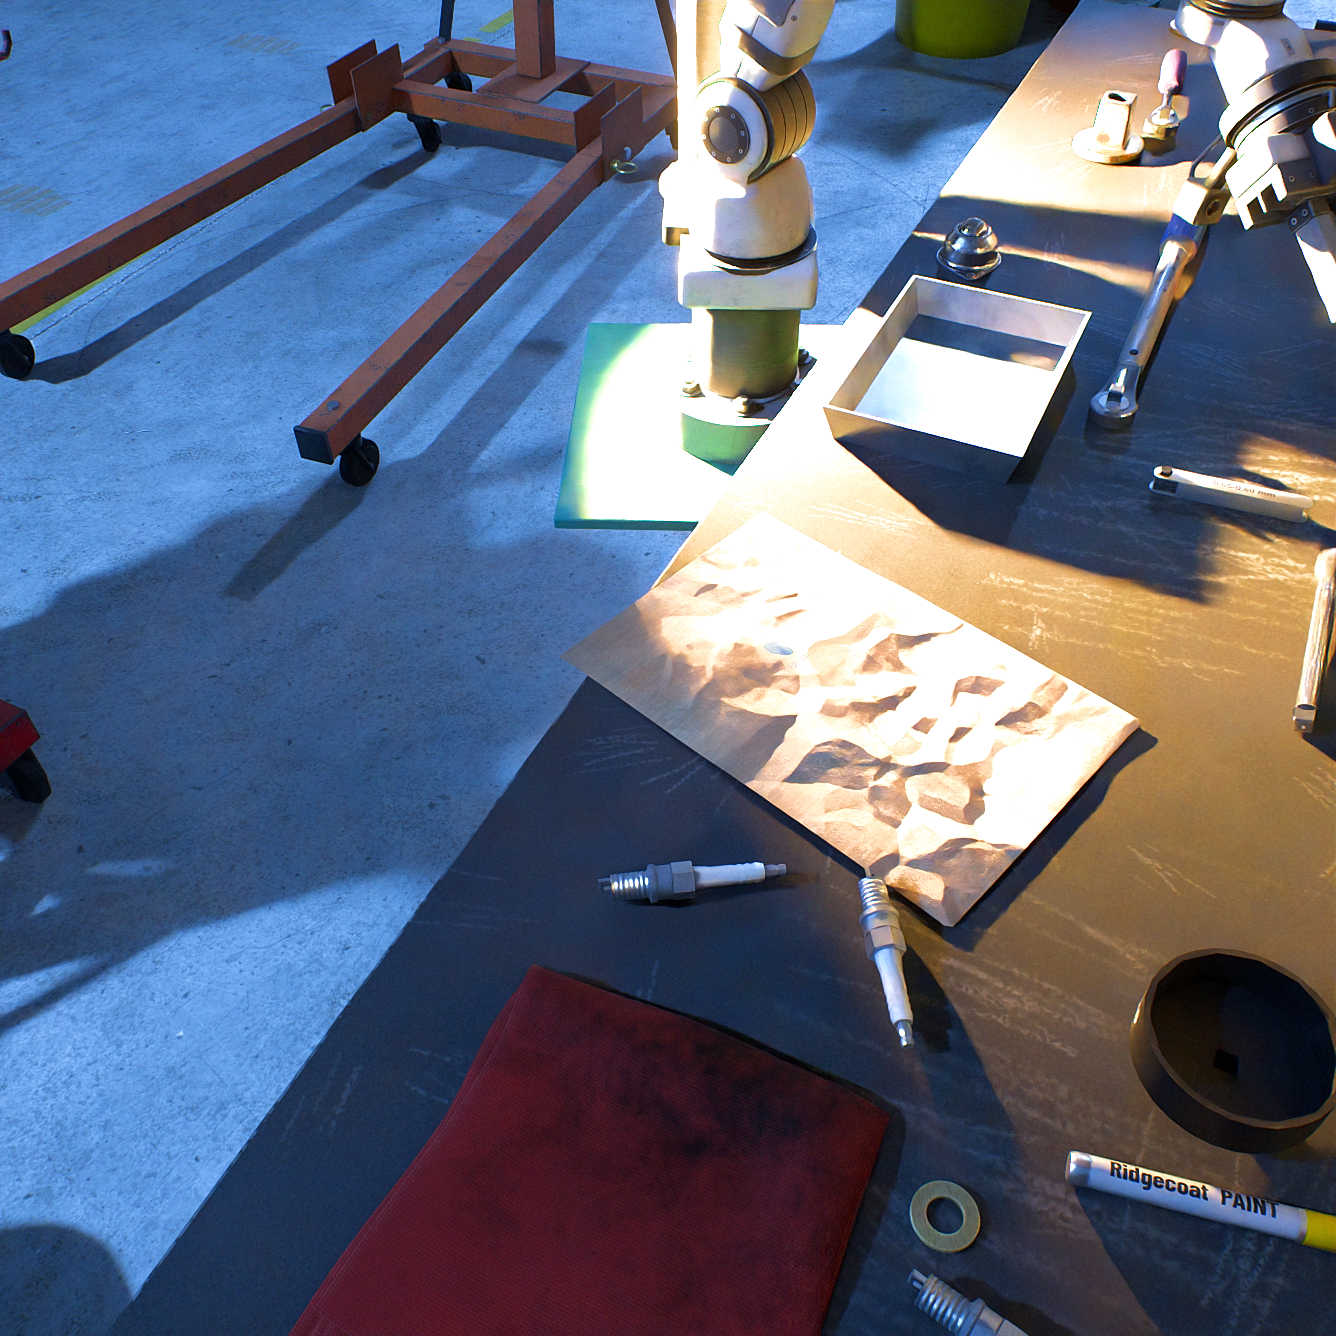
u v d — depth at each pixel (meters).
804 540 0.806
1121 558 0.793
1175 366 0.945
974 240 1.035
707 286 1.074
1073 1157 0.515
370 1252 0.496
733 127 0.994
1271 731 0.690
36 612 2.099
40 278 2.526
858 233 2.988
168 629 2.066
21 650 2.036
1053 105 1.284
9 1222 1.399
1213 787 0.664
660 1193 0.512
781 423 0.900
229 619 2.080
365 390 2.228
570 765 0.680
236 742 1.891
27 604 2.113
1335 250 0.736
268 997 1.591
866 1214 0.512
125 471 2.369
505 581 2.137
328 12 4.094
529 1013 0.561
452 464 2.371
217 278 2.879
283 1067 1.524
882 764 0.675
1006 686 0.713
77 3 4.187
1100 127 1.181
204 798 1.817
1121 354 0.930
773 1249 0.492
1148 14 1.462
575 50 3.831
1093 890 0.620
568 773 0.676
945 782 0.665
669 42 3.130
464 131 3.427
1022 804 0.654
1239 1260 0.497
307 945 1.643
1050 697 0.706
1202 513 0.823
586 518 1.126
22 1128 1.475
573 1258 0.495
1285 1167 0.523
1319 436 0.880
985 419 0.893
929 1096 0.547
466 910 0.617
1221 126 0.772
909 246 1.080
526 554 2.185
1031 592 0.772
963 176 1.173
